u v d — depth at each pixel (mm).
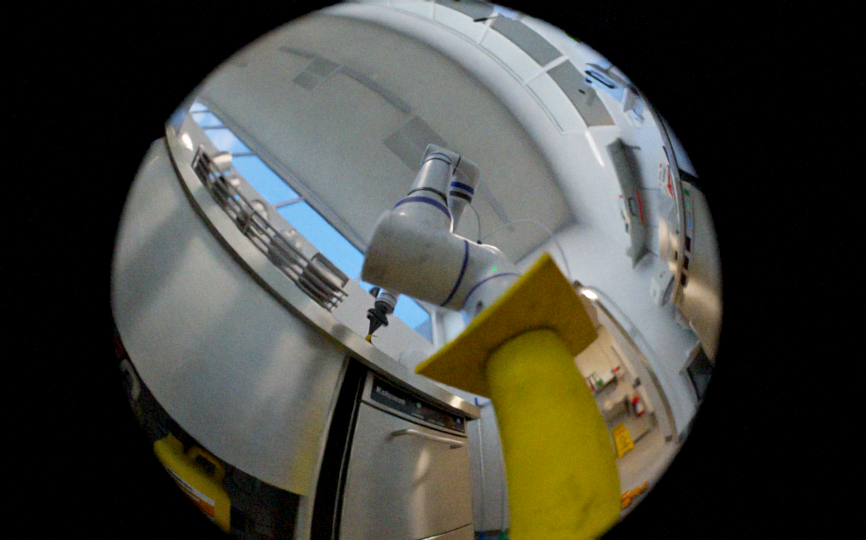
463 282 338
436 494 305
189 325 142
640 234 785
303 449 195
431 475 348
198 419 87
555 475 77
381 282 349
